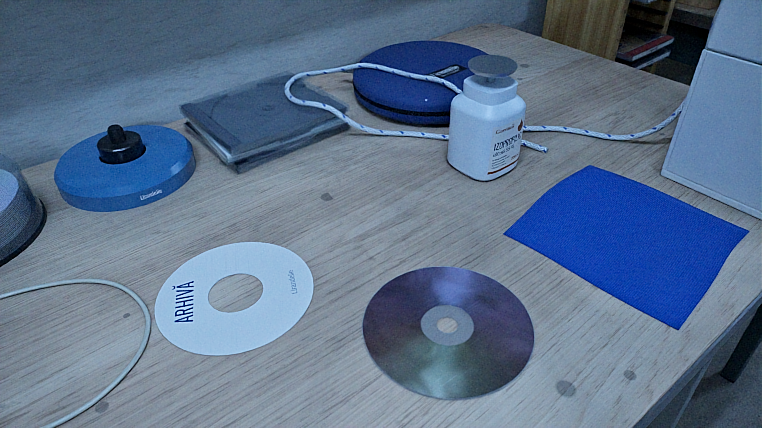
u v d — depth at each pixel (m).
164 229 0.478
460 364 0.359
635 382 0.347
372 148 0.582
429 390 0.343
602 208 0.490
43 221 0.485
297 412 0.334
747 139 0.457
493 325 0.385
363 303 0.405
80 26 0.543
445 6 0.842
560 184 0.521
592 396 0.340
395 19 0.791
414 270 0.430
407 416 0.331
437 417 0.330
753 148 0.456
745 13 0.423
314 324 0.389
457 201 0.504
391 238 0.463
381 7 0.765
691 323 0.385
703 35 0.975
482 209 0.494
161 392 0.347
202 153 0.579
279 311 0.399
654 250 0.444
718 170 0.486
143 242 0.465
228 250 0.453
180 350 0.373
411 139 0.596
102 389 0.349
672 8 0.884
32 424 0.330
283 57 0.704
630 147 0.575
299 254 0.449
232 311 0.401
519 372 0.353
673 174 0.521
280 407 0.337
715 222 0.471
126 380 0.354
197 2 0.603
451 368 0.356
